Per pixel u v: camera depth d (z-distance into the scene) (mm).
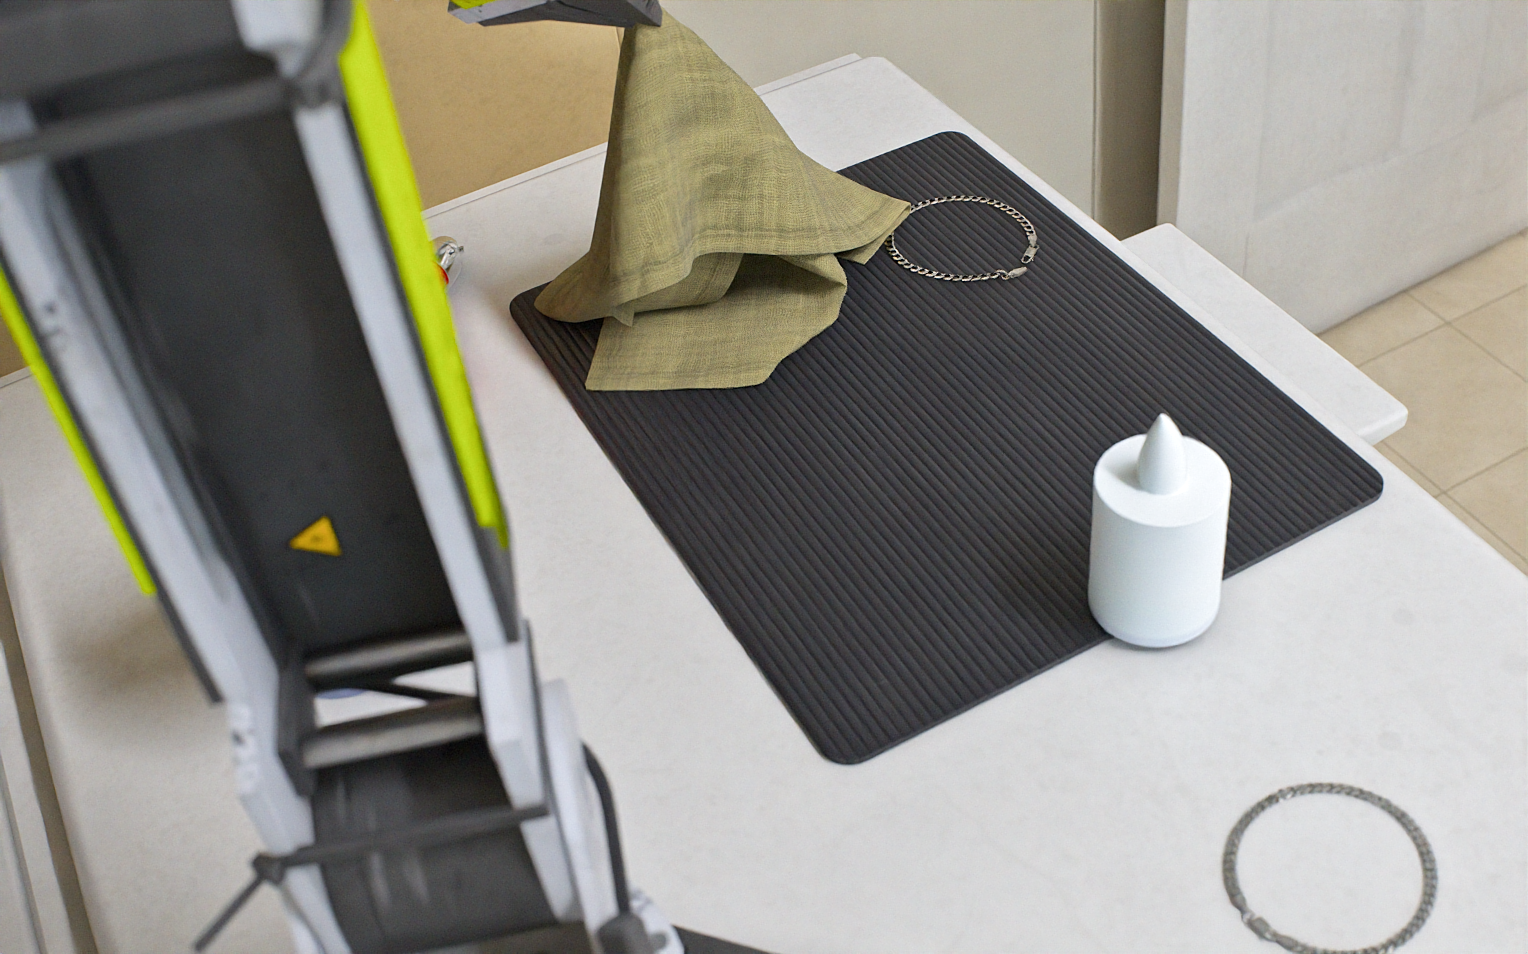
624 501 657
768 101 863
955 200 774
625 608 616
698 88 650
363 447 336
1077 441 651
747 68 1664
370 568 358
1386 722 544
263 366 319
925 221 766
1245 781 534
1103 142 1953
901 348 702
